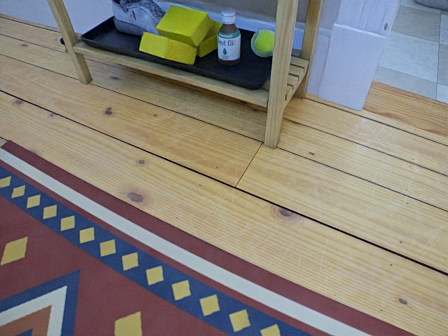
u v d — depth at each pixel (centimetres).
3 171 68.5
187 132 76.3
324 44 73.5
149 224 59.7
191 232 59.1
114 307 49.6
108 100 85.0
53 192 64.5
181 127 77.4
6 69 97.7
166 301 50.4
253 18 78.0
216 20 82.8
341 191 64.8
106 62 98.0
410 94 85.8
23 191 64.7
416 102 83.4
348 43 69.5
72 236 57.9
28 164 69.7
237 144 73.6
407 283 52.0
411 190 64.8
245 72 69.1
